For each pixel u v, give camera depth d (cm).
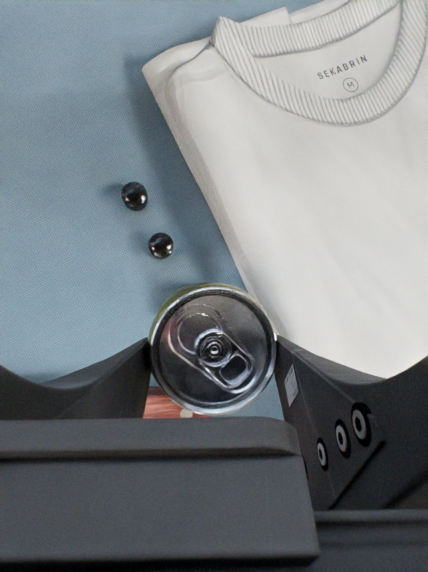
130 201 25.1
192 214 27.2
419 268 27.3
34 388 6.2
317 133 26.4
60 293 26.1
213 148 23.9
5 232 25.6
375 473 6.9
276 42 26.7
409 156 27.1
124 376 11.3
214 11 27.4
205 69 25.2
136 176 26.7
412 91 27.3
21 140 25.8
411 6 27.7
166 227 27.0
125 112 26.6
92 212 26.3
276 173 25.8
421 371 5.3
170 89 24.3
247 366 14.4
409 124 27.2
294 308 23.7
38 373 25.9
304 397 11.1
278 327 24.6
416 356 27.0
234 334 14.3
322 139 26.4
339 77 27.5
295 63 27.0
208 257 27.4
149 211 26.8
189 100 23.9
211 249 27.4
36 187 25.9
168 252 25.5
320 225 26.1
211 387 14.2
